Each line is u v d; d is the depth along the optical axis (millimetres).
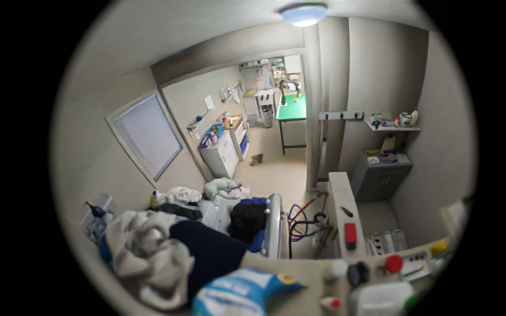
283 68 4440
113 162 1089
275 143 3826
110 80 953
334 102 1476
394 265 335
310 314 356
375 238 1593
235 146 3239
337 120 1602
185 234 494
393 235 1474
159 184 1658
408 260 380
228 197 2335
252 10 645
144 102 1478
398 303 175
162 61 1413
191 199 1504
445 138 856
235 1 464
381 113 1404
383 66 1109
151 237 412
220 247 504
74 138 691
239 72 4551
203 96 2689
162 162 1777
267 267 536
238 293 326
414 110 1277
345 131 1669
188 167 2262
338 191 977
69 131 639
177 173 2013
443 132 877
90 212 746
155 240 428
